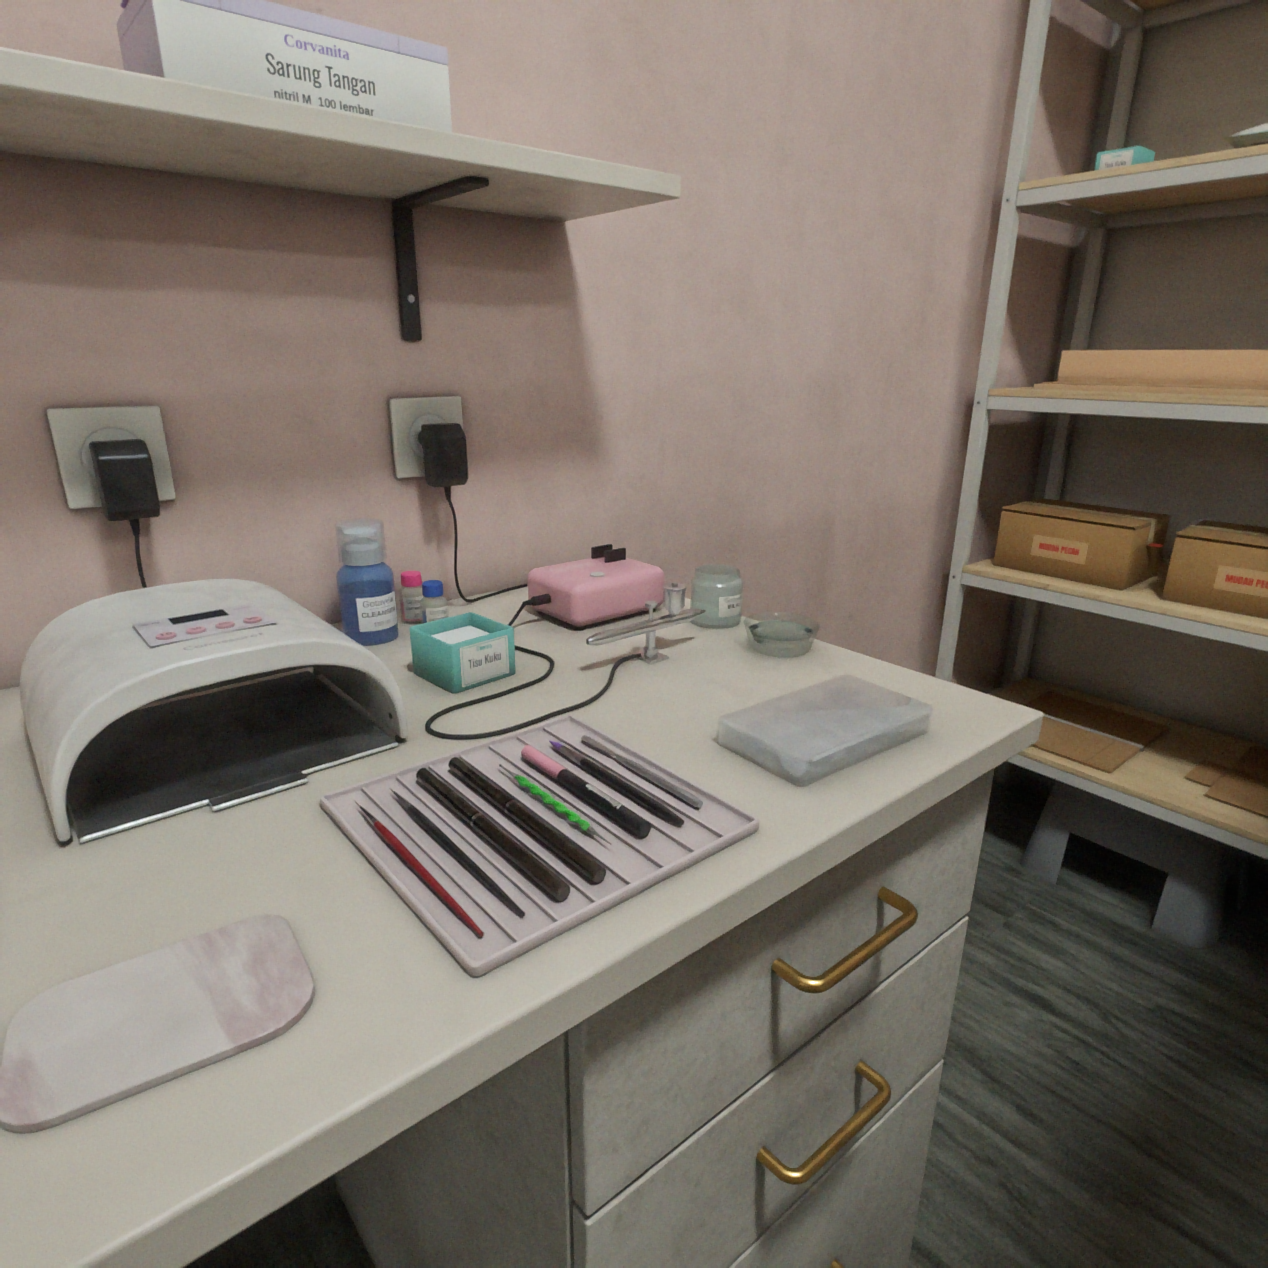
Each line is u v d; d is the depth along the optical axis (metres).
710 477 1.190
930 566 1.663
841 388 1.330
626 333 1.027
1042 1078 1.226
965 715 0.656
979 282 1.509
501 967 0.384
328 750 0.585
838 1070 0.639
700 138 1.022
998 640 1.962
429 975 0.379
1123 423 1.706
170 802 0.516
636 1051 0.458
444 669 0.693
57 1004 0.355
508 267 0.902
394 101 0.637
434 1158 0.679
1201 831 1.382
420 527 0.915
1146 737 1.635
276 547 0.820
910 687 0.711
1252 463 1.552
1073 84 1.539
